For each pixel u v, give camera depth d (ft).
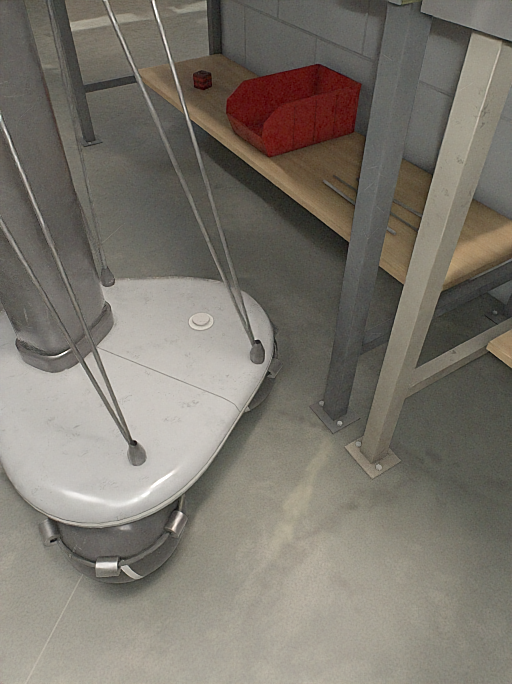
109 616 2.937
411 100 2.267
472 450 3.698
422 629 2.893
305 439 3.759
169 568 3.121
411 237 4.167
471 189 2.166
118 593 3.022
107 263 5.212
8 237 1.903
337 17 5.214
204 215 5.831
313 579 3.078
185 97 6.177
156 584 3.057
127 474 2.564
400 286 4.967
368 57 5.064
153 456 2.635
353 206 4.492
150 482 2.539
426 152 4.893
